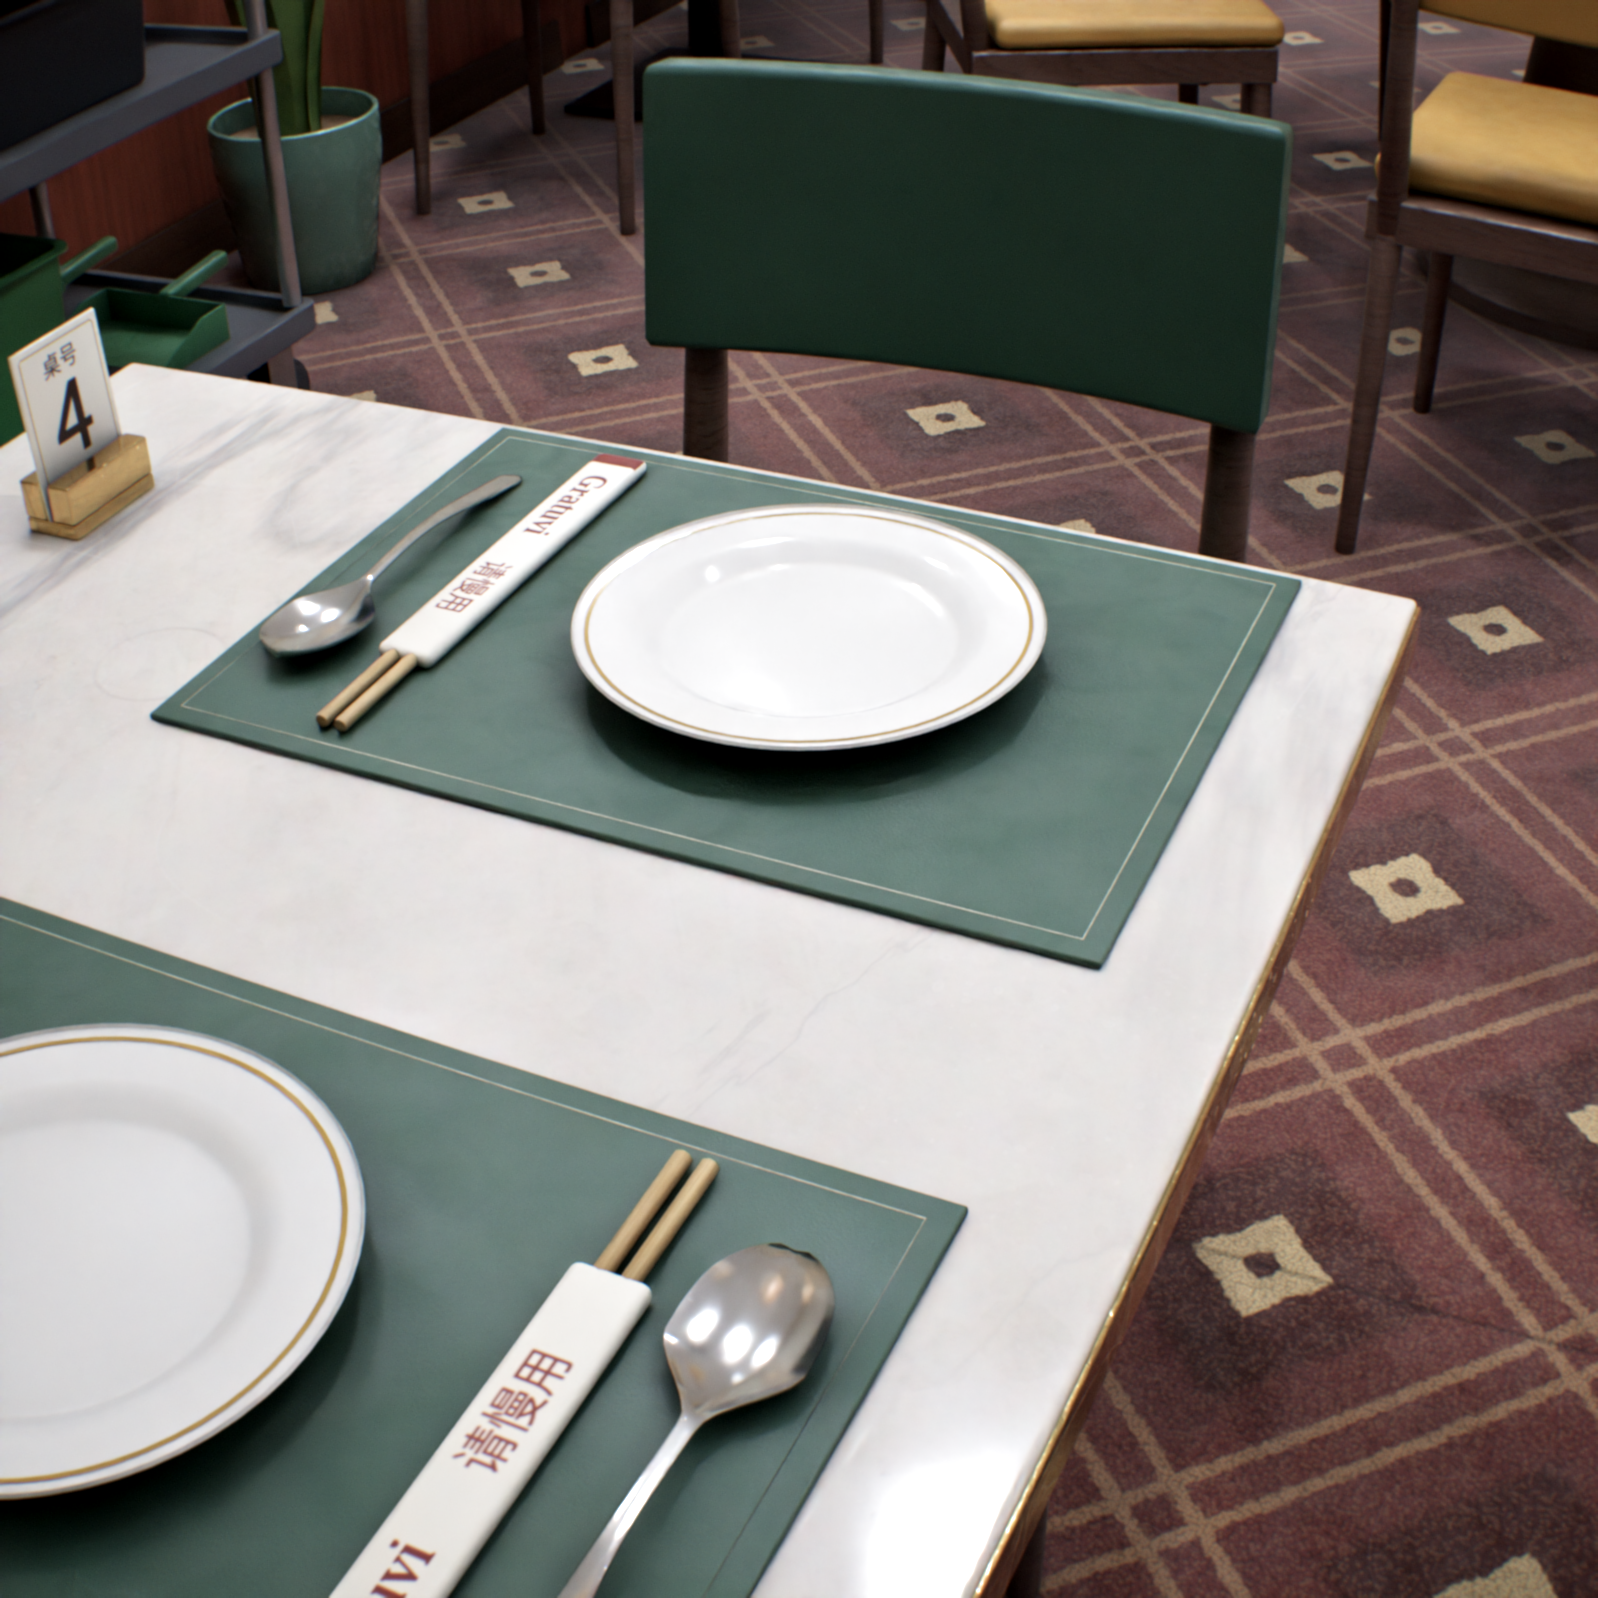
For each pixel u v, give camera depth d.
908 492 2.618
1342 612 0.913
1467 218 2.214
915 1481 0.559
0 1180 0.639
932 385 2.866
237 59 2.449
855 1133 0.667
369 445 1.069
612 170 3.618
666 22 4.397
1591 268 2.174
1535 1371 1.497
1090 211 1.277
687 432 1.461
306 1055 0.698
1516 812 2.055
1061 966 0.729
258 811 0.815
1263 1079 1.766
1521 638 2.317
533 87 3.737
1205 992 0.716
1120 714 0.847
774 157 1.331
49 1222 0.625
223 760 0.844
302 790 0.826
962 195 1.308
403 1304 0.610
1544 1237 1.605
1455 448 2.695
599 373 2.928
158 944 0.751
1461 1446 1.447
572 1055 0.700
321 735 0.851
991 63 2.715
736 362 2.943
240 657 0.901
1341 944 1.903
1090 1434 1.476
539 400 2.864
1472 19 2.075
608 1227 0.633
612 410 2.830
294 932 0.755
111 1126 0.658
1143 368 1.304
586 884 0.773
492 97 3.962
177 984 0.728
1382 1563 1.371
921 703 0.827
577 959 0.740
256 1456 0.564
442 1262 0.623
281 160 2.598
